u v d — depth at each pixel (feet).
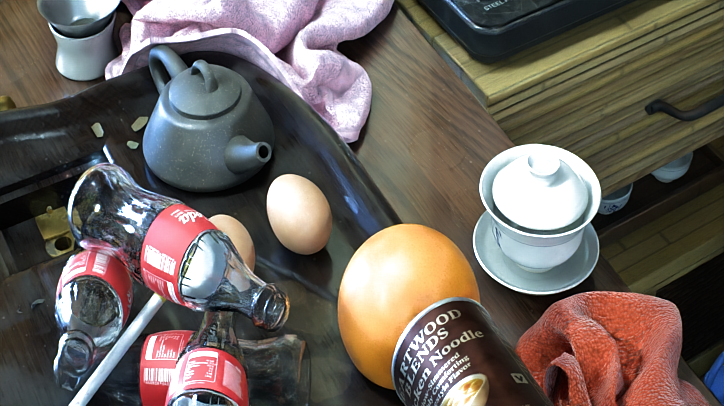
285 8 4.250
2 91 4.269
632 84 4.905
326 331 3.410
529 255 3.619
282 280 3.524
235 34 3.983
